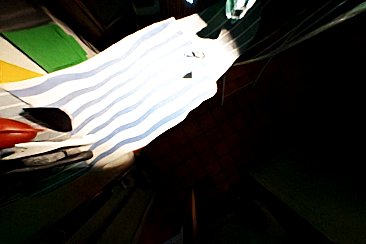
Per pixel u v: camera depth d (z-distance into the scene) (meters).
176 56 0.311
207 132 1.210
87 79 0.329
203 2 0.454
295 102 1.130
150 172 1.283
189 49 0.307
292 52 1.088
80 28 0.990
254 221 1.030
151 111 0.331
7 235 0.455
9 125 0.327
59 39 0.724
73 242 0.521
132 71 0.320
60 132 0.353
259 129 1.179
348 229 0.637
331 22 0.271
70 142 0.287
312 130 1.155
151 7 0.480
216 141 1.215
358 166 0.848
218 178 1.255
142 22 0.499
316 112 1.135
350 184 0.768
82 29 0.995
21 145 0.239
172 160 1.254
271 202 0.931
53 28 0.725
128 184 0.845
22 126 0.335
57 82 0.334
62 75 0.329
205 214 1.320
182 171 1.263
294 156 1.002
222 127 1.198
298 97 1.124
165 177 1.280
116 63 0.320
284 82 1.113
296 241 0.960
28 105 0.347
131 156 1.192
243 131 1.191
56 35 0.723
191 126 1.211
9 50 0.768
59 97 0.340
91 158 0.347
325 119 1.140
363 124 1.140
